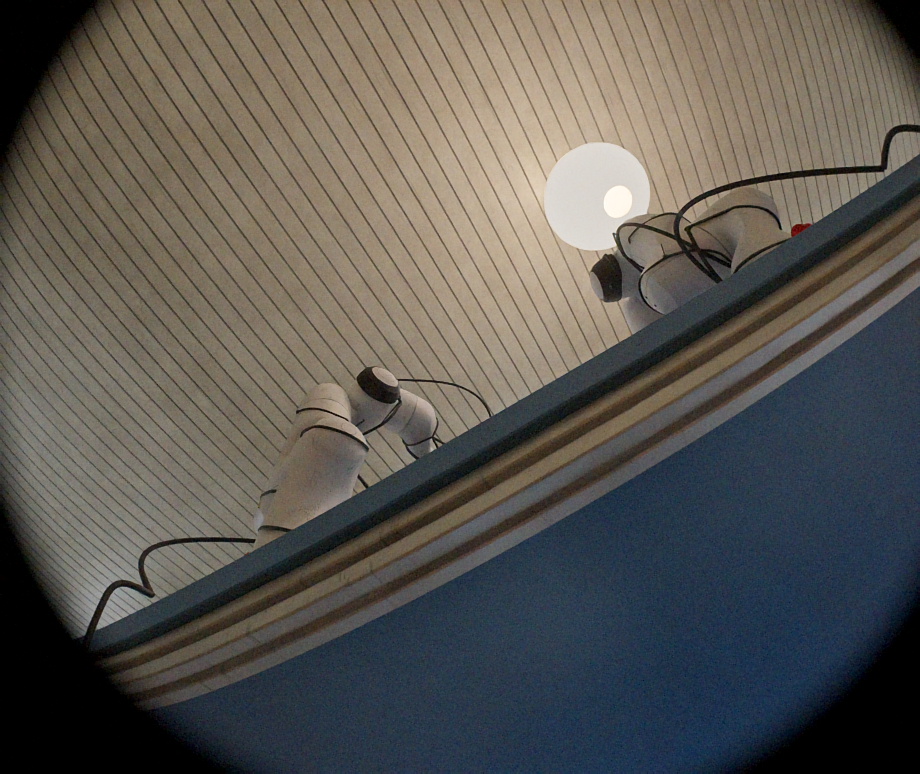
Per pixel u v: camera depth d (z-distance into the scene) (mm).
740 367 276
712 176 2514
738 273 332
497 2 1973
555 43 2090
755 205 639
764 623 496
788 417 363
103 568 2644
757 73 2331
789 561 453
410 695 403
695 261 551
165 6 1687
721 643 489
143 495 2519
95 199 1910
